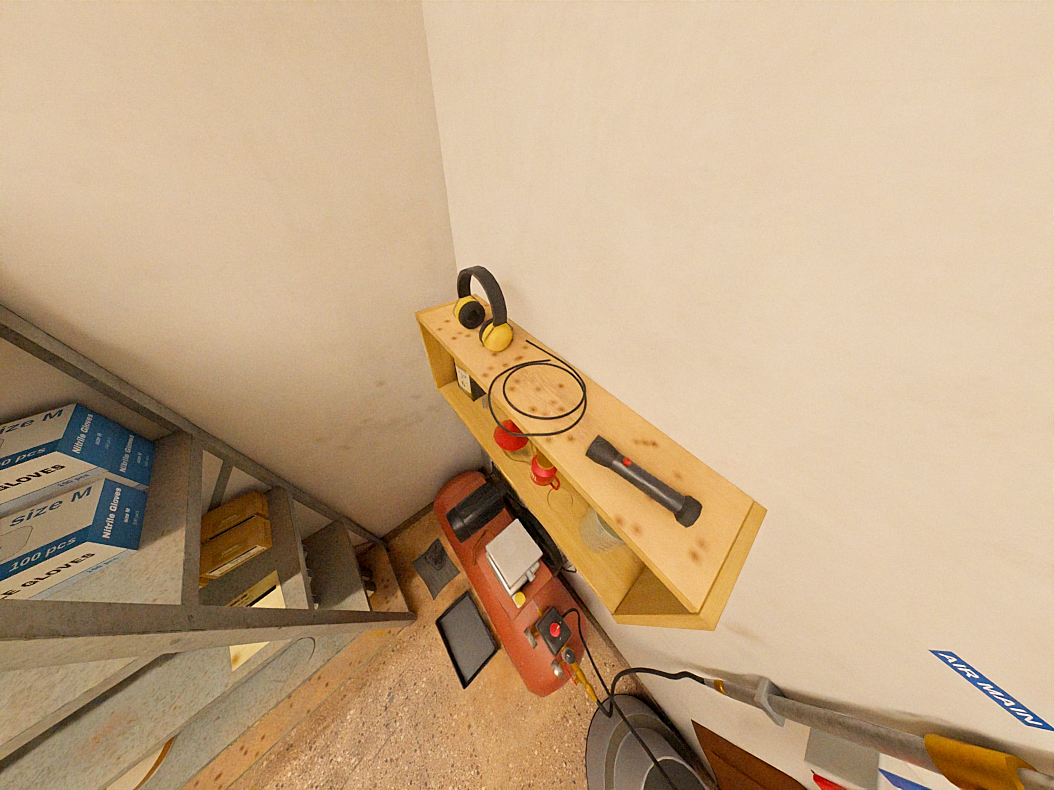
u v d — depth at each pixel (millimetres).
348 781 1006
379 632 1230
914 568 271
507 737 1098
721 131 242
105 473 434
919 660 303
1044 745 253
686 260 310
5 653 235
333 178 511
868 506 278
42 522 378
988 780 265
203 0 337
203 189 422
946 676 290
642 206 322
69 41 303
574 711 1157
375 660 1232
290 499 805
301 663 816
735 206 257
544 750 1080
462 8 396
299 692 1091
